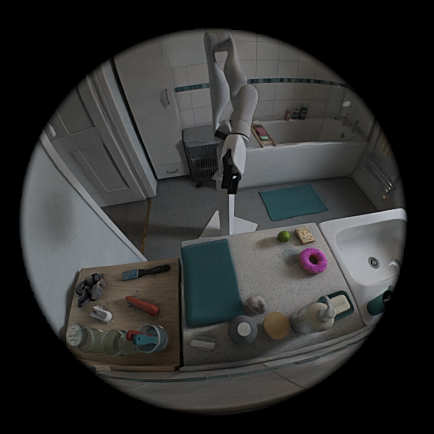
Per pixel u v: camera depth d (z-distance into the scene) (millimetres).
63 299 648
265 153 1741
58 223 696
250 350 486
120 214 2059
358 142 1685
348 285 569
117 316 620
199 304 566
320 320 379
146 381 310
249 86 515
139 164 1804
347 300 528
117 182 1914
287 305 555
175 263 741
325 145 1699
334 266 617
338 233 717
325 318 370
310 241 673
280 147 1686
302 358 358
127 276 705
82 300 636
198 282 613
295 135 2225
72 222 787
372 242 798
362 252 778
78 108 1227
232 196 1284
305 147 1705
